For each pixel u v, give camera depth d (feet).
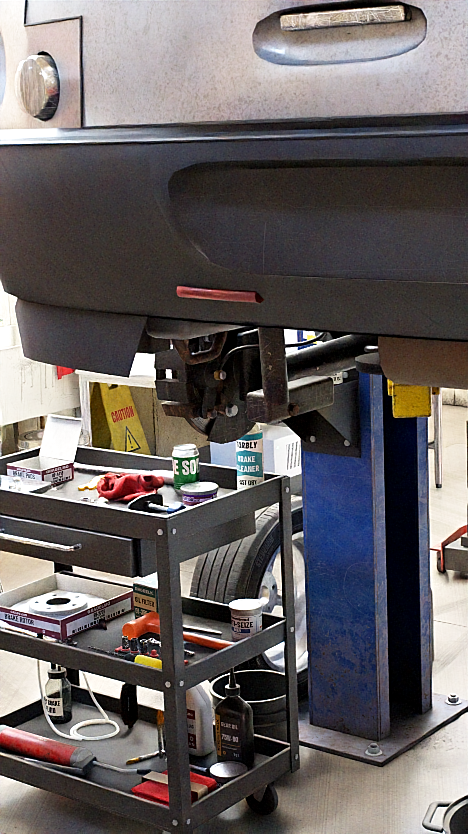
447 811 11.956
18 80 6.357
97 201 5.895
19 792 13.513
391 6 4.835
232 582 14.367
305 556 14.283
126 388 23.648
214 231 5.594
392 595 14.906
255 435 12.073
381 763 13.710
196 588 14.587
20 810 13.158
